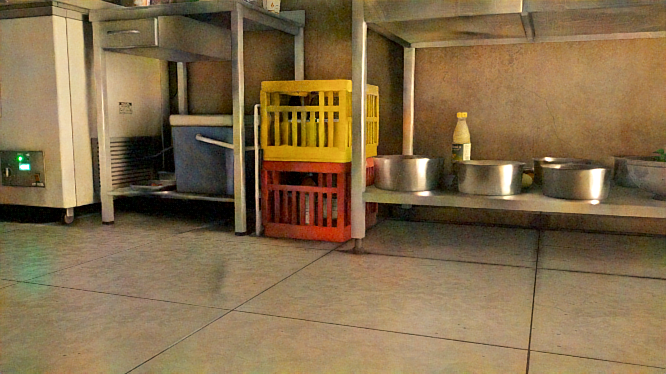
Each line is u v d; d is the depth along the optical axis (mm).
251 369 920
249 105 2535
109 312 1190
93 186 2222
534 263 1609
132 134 2416
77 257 1665
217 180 2062
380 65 2306
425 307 1227
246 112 2544
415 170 1676
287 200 1923
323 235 1890
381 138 2341
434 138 2265
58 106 2050
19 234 1997
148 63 2490
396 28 1762
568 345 1022
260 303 1251
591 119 2059
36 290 1342
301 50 2369
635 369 923
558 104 2091
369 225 2139
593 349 1004
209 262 1611
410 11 1559
